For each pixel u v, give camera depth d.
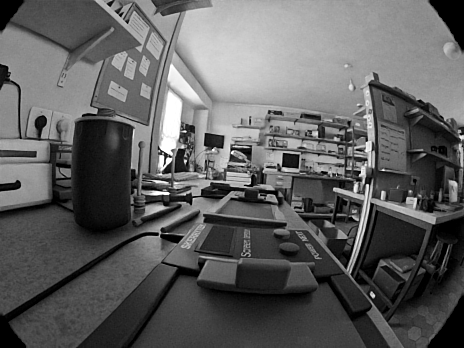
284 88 2.600
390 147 0.972
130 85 0.650
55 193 0.191
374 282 0.774
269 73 2.180
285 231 0.139
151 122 0.909
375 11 0.482
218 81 2.620
